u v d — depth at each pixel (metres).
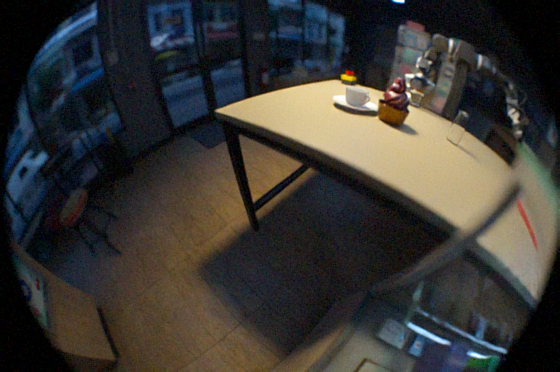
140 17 0.643
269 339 0.559
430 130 0.397
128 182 1.342
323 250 0.890
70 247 0.669
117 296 0.566
